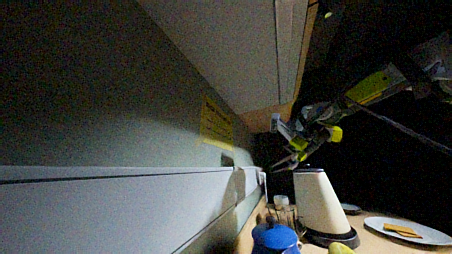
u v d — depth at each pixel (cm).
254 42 23.8
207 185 18.1
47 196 5.4
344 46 132.3
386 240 28.7
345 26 120.7
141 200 9.3
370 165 234.2
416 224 31.8
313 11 18.9
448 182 181.0
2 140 6.1
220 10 18.3
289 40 22.5
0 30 6.5
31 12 7.7
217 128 33.6
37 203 5.1
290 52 26.2
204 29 20.9
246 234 30.2
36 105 7.3
